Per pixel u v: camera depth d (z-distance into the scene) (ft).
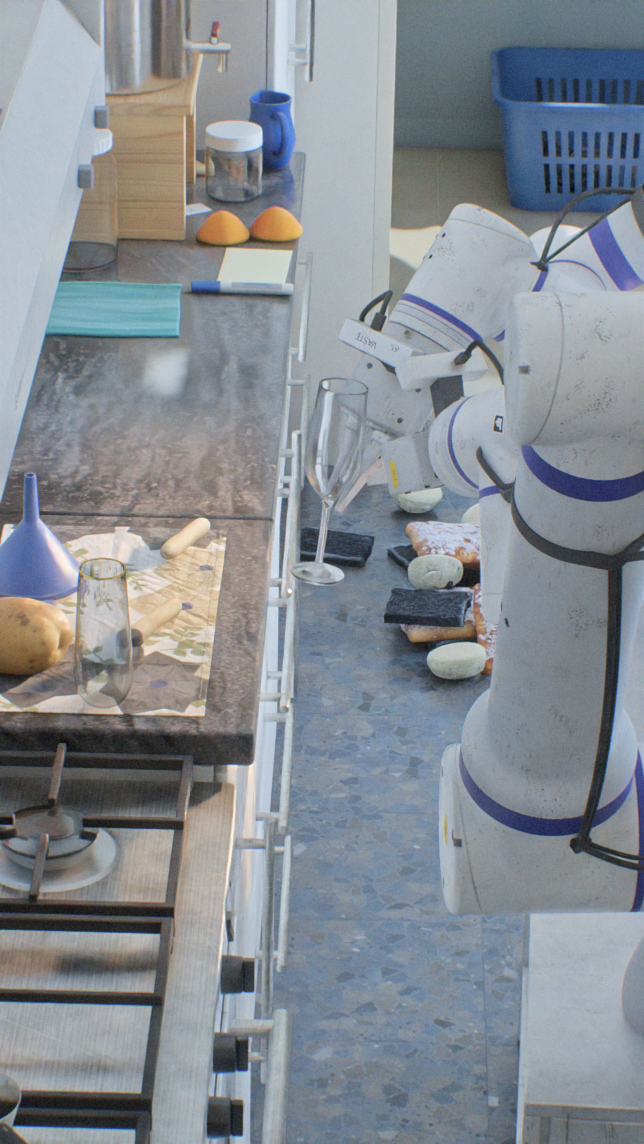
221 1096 9.626
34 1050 9.421
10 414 7.473
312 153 18.775
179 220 14.796
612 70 24.559
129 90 14.587
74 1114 8.961
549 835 9.581
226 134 15.157
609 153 24.364
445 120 24.971
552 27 24.629
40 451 12.751
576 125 23.452
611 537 8.686
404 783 16.392
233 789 10.770
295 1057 14.253
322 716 16.997
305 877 15.580
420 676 17.407
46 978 9.755
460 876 9.749
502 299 11.454
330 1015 14.546
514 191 23.809
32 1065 9.355
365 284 19.121
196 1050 9.435
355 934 15.141
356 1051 14.301
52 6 9.394
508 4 24.559
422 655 17.621
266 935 11.269
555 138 25.013
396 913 15.308
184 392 13.293
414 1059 14.254
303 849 15.808
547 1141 9.923
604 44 24.677
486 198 24.065
